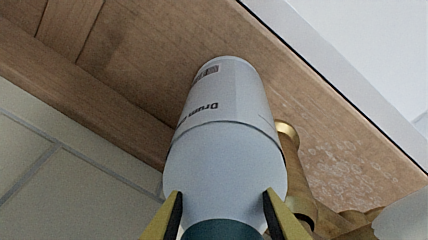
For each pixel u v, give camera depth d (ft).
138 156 0.628
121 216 0.491
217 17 0.607
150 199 0.565
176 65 0.674
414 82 1.508
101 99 0.654
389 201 0.881
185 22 0.617
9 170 0.417
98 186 0.504
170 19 0.616
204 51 0.651
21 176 0.423
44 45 0.655
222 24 0.615
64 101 0.568
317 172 0.831
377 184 0.844
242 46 0.639
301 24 0.729
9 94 0.517
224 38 0.632
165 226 0.239
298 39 0.751
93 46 0.661
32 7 0.619
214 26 0.618
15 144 0.454
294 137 0.737
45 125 0.522
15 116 0.492
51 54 0.649
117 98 0.700
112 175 0.544
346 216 0.690
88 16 0.623
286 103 0.712
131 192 0.546
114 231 0.461
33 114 0.522
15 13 0.628
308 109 0.717
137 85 0.710
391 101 1.580
